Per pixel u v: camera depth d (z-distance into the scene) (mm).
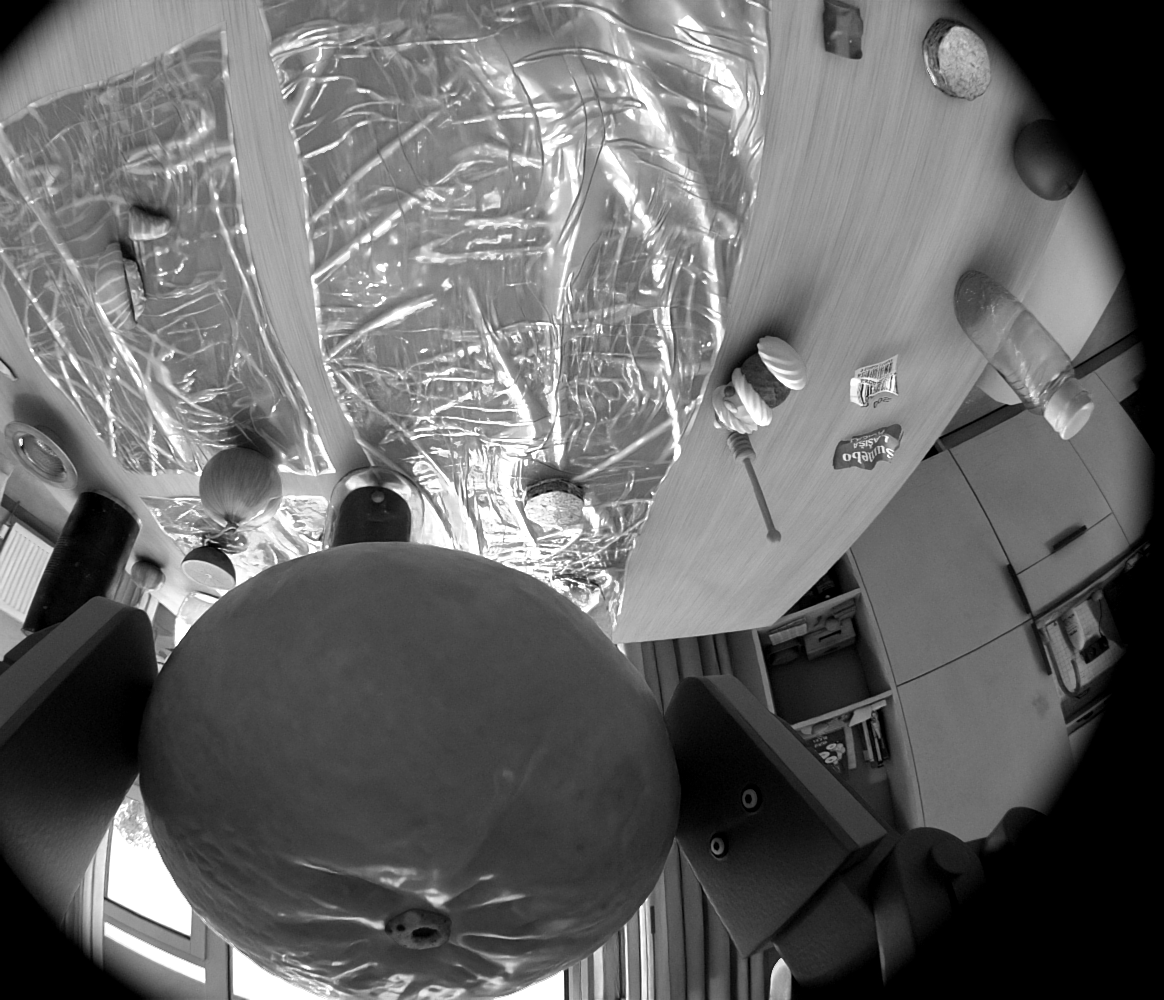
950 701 964
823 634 1610
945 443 1466
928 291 272
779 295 294
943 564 1217
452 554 56
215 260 266
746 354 335
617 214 258
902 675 1124
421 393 364
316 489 452
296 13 157
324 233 262
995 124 154
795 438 404
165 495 461
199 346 317
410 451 412
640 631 745
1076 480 938
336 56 180
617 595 633
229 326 307
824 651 1622
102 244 239
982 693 899
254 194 236
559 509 453
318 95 196
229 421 379
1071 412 167
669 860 1330
